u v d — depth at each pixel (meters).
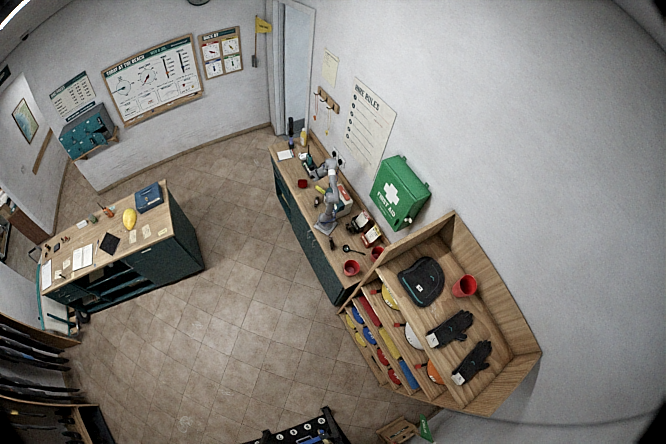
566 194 0.572
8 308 0.779
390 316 1.359
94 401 1.314
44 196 2.164
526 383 0.846
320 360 2.160
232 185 3.143
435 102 0.984
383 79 1.219
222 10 1.985
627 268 0.354
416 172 1.299
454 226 1.157
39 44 0.730
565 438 0.409
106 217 1.715
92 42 1.305
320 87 1.876
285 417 1.799
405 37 0.941
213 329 2.191
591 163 0.449
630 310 0.321
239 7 2.053
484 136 0.829
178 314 2.206
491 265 0.992
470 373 0.870
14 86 1.011
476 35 0.641
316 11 1.438
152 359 1.873
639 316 0.272
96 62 1.521
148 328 2.048
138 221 1.747
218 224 2.829
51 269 1.305
